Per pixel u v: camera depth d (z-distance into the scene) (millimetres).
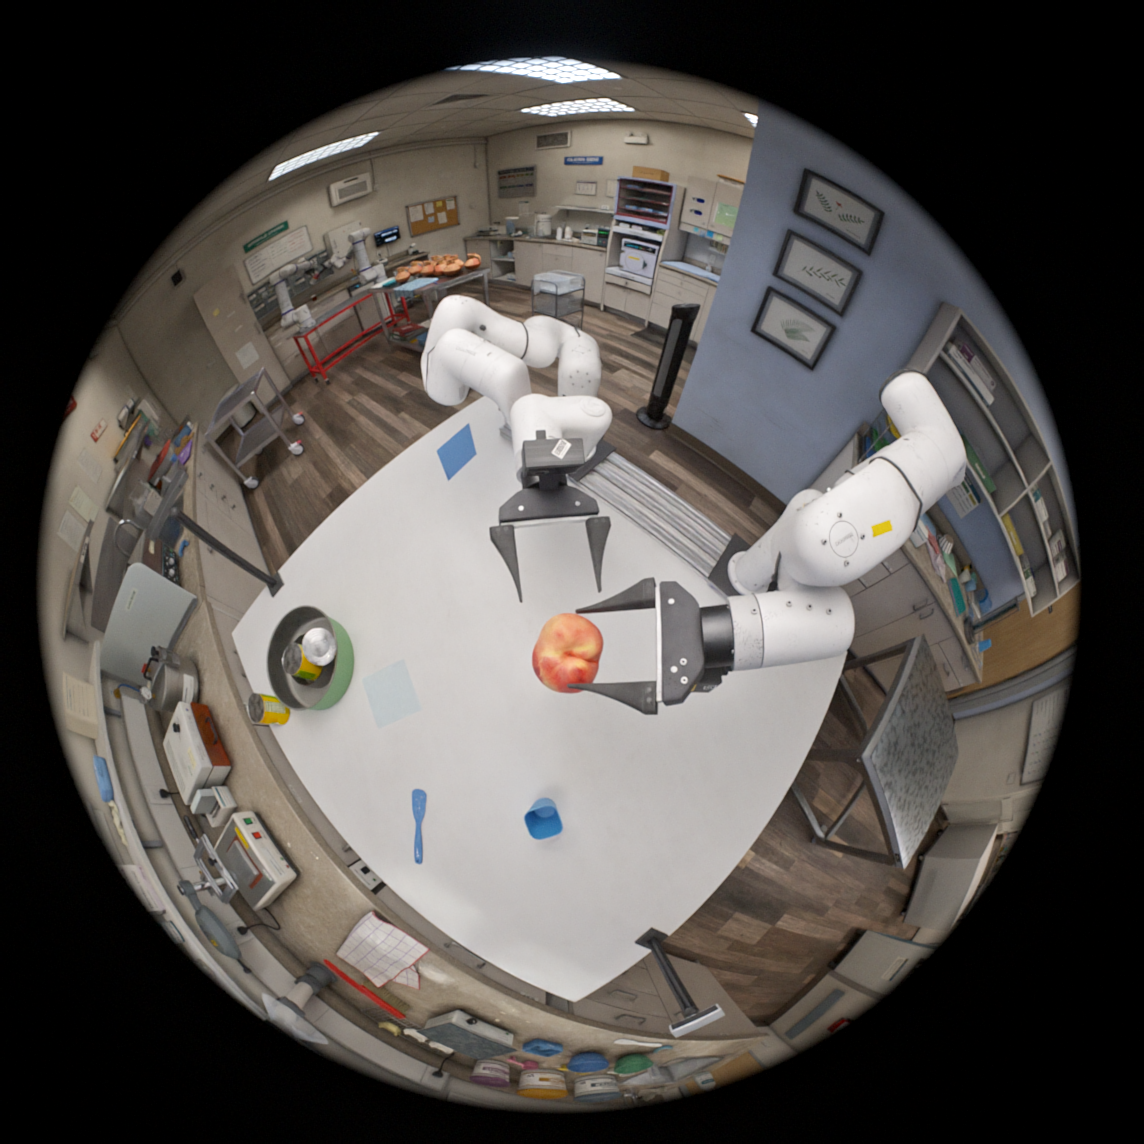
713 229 1578
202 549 867
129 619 360
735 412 1669
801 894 947
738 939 872
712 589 753
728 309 1160
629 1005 382
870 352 738
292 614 623
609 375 2476
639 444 2128
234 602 959
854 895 810
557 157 1471
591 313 3096
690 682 275
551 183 1949
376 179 1143
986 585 670
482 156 1559
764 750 600
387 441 2131
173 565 673
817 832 1047
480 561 767
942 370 420
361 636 687
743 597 280
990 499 403
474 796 566
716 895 1046
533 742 616
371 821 520
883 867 844
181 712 408
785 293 857
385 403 2335
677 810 557
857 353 804
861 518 170
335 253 1769
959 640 693
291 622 636
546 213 2488
